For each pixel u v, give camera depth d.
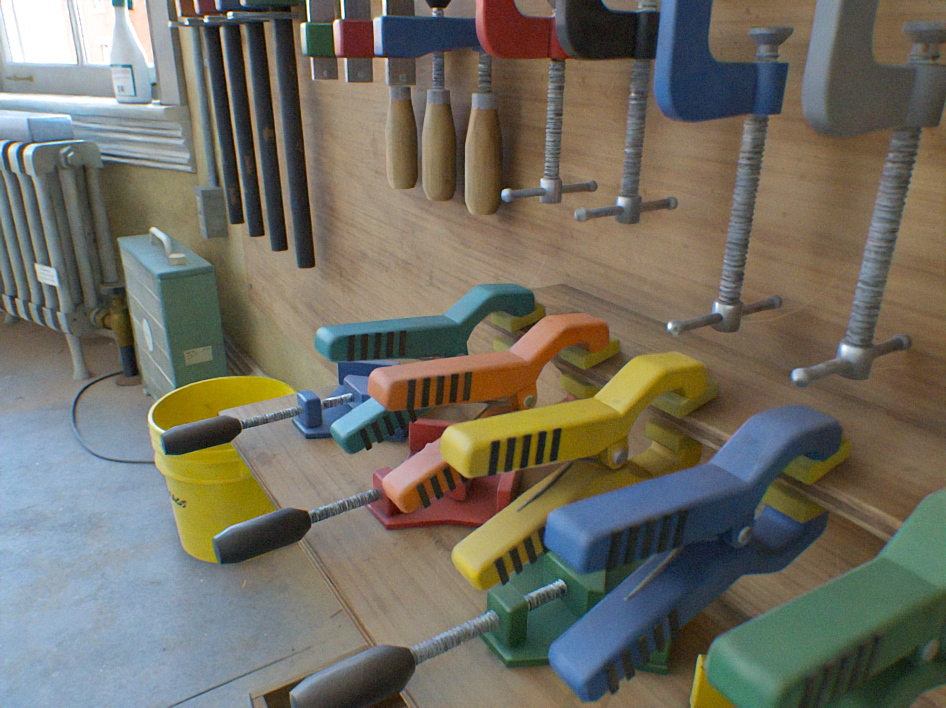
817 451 0.317
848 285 0.397
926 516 0.254
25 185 1.672
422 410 0.475
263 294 1.368
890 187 0.313
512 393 0.410
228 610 1.069
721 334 0.477
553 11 0.454
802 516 0.328
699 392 0.381
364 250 0.935
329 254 1.041
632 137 0.421
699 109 0.333
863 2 0.255
